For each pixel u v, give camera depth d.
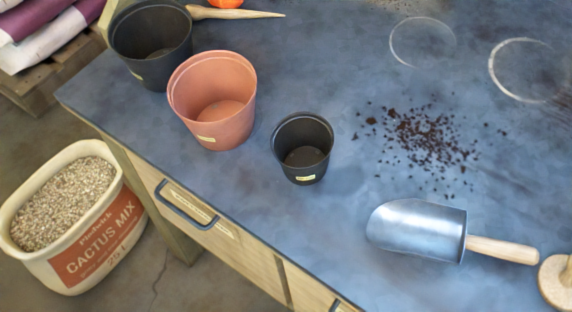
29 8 1.906
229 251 1.302
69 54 2.086
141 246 1.807
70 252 1.558
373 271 0.929
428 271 0.932
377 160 1.052
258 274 1.289
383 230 0.970
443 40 1.230
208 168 1.034
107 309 1.692
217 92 1.105
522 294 0.913
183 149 1.056
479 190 1.020
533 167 1.051
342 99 1.131
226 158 1.047
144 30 1.150
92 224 1.582
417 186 1.022
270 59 1.188
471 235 0.937
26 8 1.903
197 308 1.699
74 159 1.682
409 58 1.198
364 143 1.073
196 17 1.227
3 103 2.117
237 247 1.234
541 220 0.989
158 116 1.098
